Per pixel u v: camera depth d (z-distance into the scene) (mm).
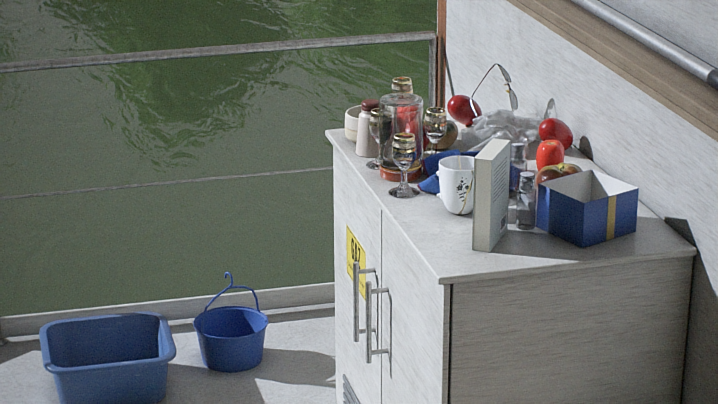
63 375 3508
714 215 2503
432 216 2718
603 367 2619
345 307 3222
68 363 3756
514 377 2580
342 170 3127
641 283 2578
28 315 3908
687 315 2626
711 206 2511
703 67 2368
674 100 2269
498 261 2524
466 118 3172
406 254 2695
